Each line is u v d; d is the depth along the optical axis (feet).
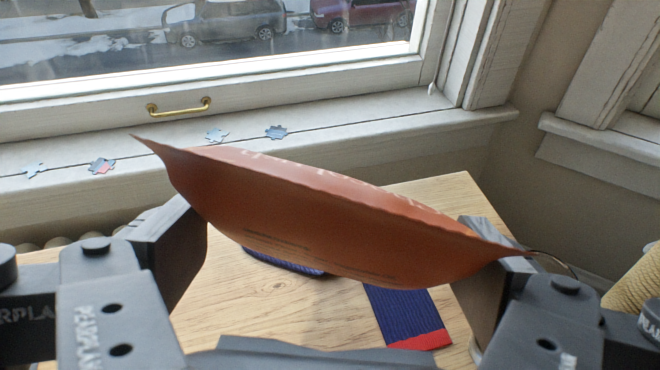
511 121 3.455
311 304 1.758
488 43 2.806
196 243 0.384
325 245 0.324
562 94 3.123
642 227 3.475
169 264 0.320
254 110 3.122
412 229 0.289
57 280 0.257
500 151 3.681
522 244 4.223
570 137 3.126
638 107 3.217
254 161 0.319
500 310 0.297
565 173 3.509
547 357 0.171
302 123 3.036
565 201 3.676
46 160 2.696
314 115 3.104
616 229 3.603
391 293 1.788
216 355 0.186
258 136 2.923
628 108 3.255
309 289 1.806
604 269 3.924
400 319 1.709
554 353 0.174
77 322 0.168
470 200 2.186
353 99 3.257
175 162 0.291
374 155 3.280
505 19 2.696
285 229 0.319
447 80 3.262
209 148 0.331
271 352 0.195
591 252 3.877
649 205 3.329
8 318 0.241
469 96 3.107
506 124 3.493
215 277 1.831
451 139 3.393
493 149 3.703
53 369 1.550
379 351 0.202
